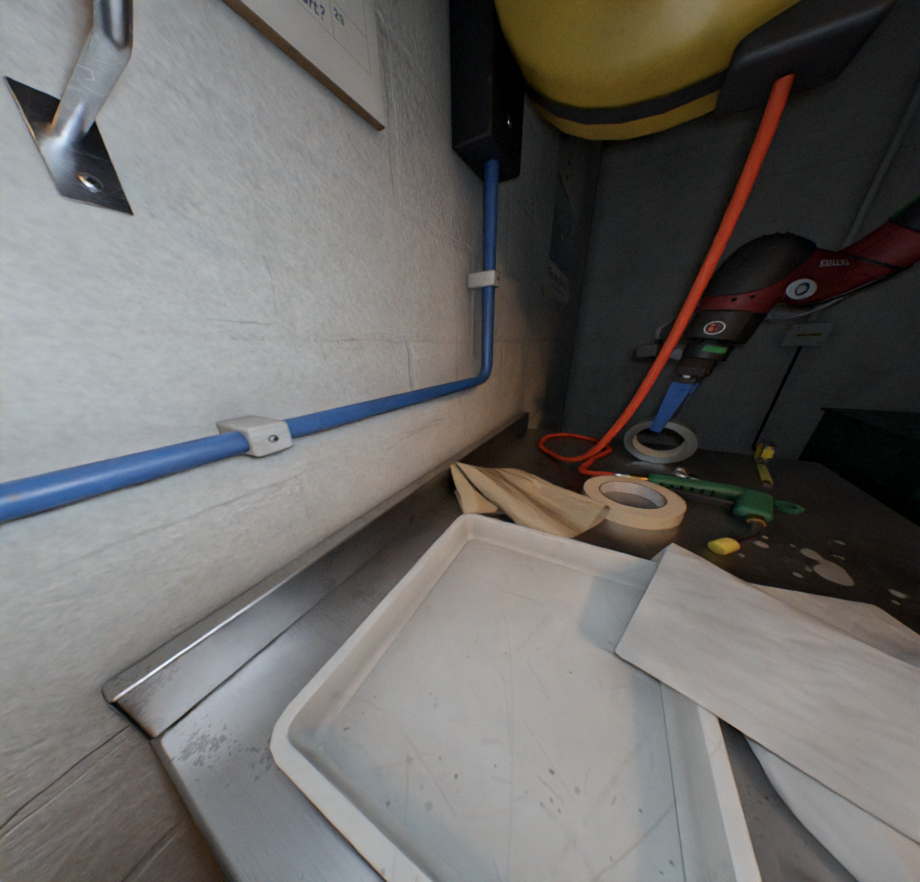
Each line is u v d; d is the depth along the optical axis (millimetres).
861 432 796
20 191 113
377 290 275
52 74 114
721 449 1184
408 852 128
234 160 166
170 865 214
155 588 174
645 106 269
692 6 203
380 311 283
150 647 177
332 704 182
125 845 187
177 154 147
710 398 1138
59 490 111
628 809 141
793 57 216
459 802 144
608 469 524
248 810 145
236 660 205
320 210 214
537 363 829
